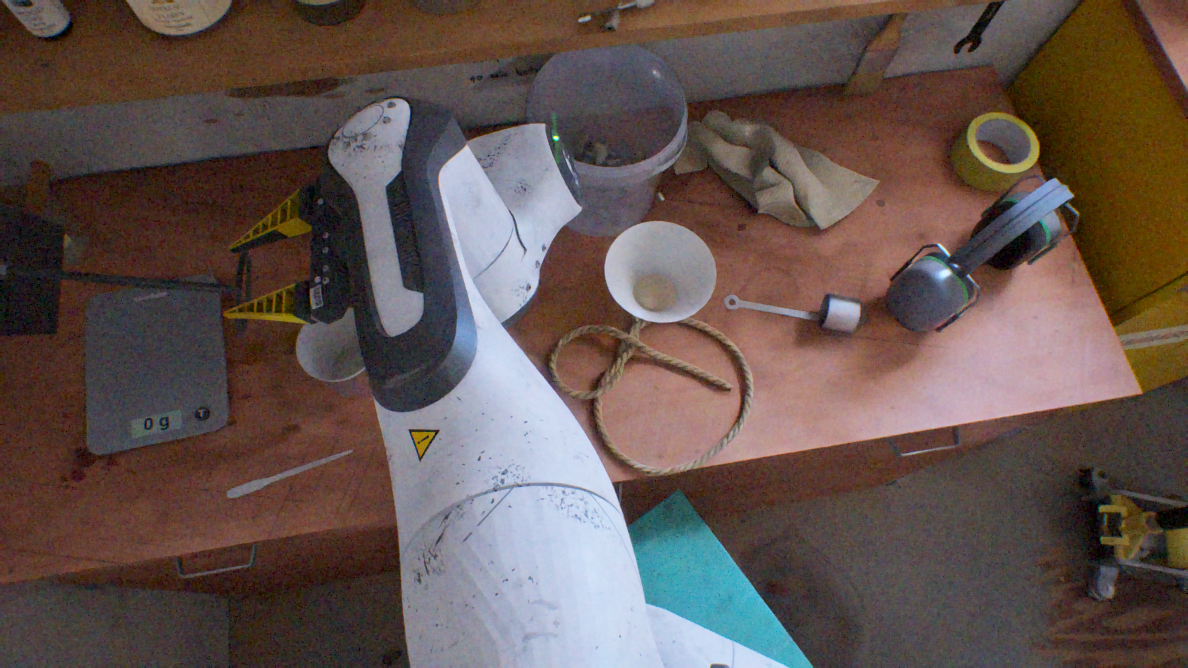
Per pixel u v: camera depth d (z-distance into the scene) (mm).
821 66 1114
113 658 1224
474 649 276
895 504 1813
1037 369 985
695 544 994
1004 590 1747
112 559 866
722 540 1770
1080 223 1124
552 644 272
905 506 1812
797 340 990
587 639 277
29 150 998
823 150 1100
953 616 1723
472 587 290
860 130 1116
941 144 1111
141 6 640
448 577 299
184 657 1455
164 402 917
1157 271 1003
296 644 1662
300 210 680
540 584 287
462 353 349
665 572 980
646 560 985
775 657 946
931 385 973
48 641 1075
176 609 1451
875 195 1075
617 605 296
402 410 350
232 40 682
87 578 1017
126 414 910
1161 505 1696
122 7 692
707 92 1126
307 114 1023
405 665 1653
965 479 1840
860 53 1102
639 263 834
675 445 934
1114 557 1650
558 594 286
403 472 349
